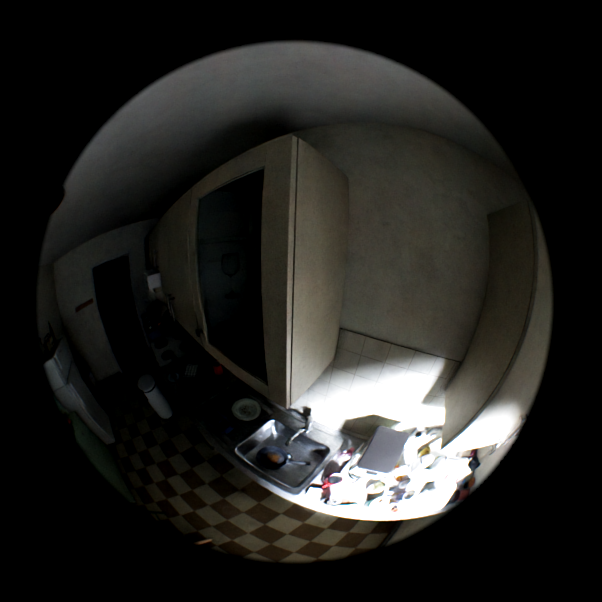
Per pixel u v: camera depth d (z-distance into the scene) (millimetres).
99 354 1111
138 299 1986
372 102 148
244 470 521
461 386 286
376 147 359
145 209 1195
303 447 843
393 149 323
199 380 1138
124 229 1380
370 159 400
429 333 465
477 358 244
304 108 284
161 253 931
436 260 396
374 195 456
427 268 425
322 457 747
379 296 558
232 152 666
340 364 718
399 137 272
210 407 929
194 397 979
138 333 2969
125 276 2656
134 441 600
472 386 209
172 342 1568
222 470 908
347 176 481
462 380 299
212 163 757
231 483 762
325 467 569
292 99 219
